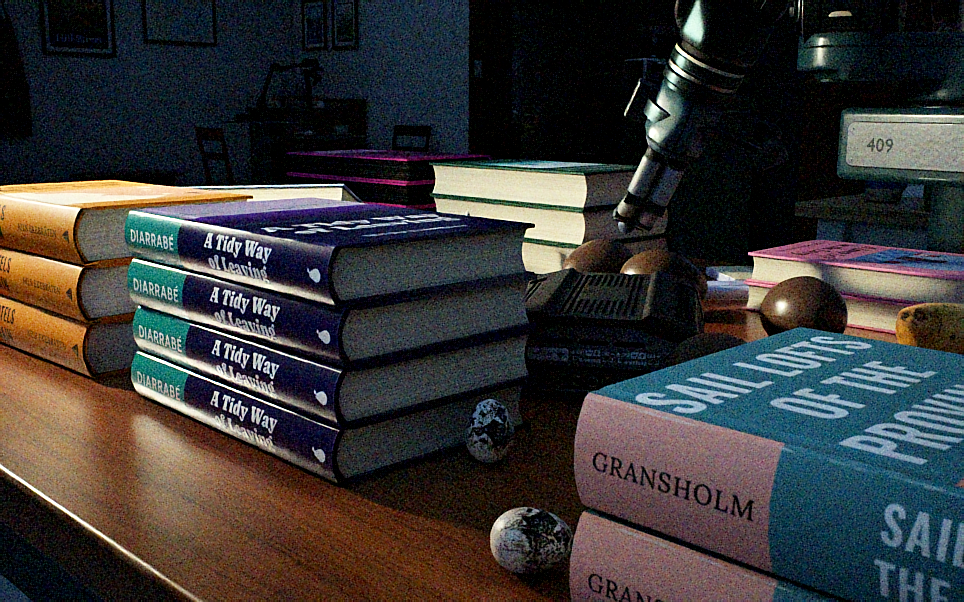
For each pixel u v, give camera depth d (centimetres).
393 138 736.7
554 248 109.1
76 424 58.6
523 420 59.9
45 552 48.2
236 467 51.8
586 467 34.9
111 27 723.5
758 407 33.6
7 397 63.9
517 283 56.4
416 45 729.5
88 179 693.7
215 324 56.0
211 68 785.6
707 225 459.7
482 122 708.0
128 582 41.8
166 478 50.3
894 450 29.4
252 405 53.9
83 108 718.6
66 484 49.4
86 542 44.4
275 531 44.1
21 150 692.2
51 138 705.5
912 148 105.3
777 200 456.5
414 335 51.4
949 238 124.3
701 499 31.6
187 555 41.7
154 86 754.3
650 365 62.8
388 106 760.2
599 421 34.5
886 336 82.7
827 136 427.4
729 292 97.7
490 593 38.6
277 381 51.4
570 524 45.1
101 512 46.0
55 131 706.8
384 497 48.0
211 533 43.9
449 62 707.8
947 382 36.8
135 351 70.7
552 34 1060.8
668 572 32.9
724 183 457.0
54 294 69.0
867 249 94.5
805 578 29.8
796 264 89.4
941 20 779.1
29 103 688.0
